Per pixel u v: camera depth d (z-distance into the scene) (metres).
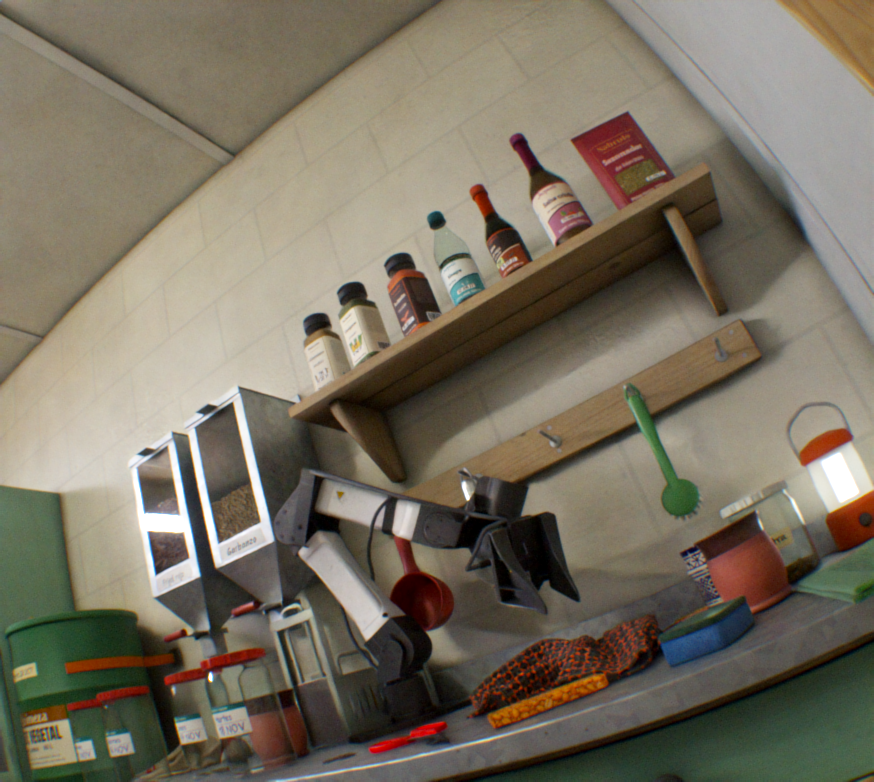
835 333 0.908
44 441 2.027
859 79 0.461
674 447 1.010
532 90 1.315
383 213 1.443
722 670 0.429
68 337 2.085
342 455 1.345
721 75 0.875
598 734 0.463
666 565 0.971
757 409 0.952
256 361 1.541
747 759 0.438
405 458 1.265
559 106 1.270
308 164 1.620
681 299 1.057
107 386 1.871
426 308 1.144
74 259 1.916
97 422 1.860
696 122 1.106
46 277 1.932
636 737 0.491
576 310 1.153
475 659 1.094
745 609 0.539
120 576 1.648
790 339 0.946
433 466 1.230
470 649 1.104
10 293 1.922
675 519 0.982
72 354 2.041
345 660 1.227
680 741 0.471
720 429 0.977
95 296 2.042
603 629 0.978
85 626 1.282
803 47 0.542
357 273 1.440
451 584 1.153
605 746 0.502
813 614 0.428
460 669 1.084
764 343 0.968
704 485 0.970
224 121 1.670
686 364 1.005
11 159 1.477
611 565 1.017
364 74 1.602
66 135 1.494
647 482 1.019
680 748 0.469
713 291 0.975
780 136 0.790
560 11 1.328
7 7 1.107
